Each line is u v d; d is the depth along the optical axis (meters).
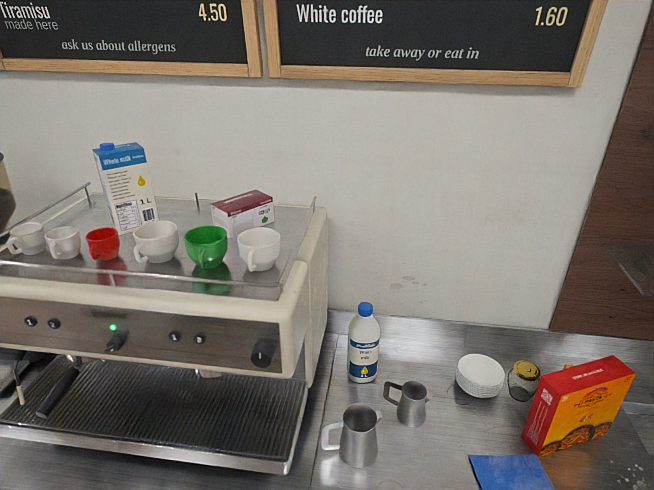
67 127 1.216
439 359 1.316
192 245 0.841
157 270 0.876
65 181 1.303
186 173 1.235
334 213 1.233
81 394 1.089
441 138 1.091
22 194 1.347
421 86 1.038
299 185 1.206
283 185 1.212
